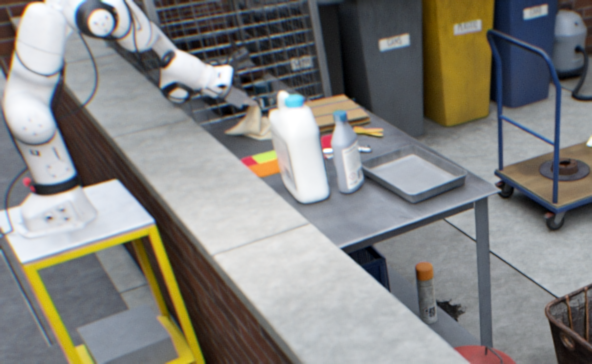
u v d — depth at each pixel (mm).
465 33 4503
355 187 2207
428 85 4758
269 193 2081
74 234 2189
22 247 2132
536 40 4870
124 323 2602
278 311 1628
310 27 2788
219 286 2040
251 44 3452
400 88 4432
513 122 3634
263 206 2019
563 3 5585
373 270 2721
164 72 2310
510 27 4694
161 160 2262
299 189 2127
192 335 2533
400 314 1616
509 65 4869
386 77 4330
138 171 2232
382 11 4092
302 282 1719
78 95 2720
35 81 2004
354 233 2018
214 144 2355
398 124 4560
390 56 4273
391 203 2155
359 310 1629
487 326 2537
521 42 3227
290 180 2144
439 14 4336
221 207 2016
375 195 2196
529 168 3925
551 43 4967
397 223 2060
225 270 1769
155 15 2429
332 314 1618
